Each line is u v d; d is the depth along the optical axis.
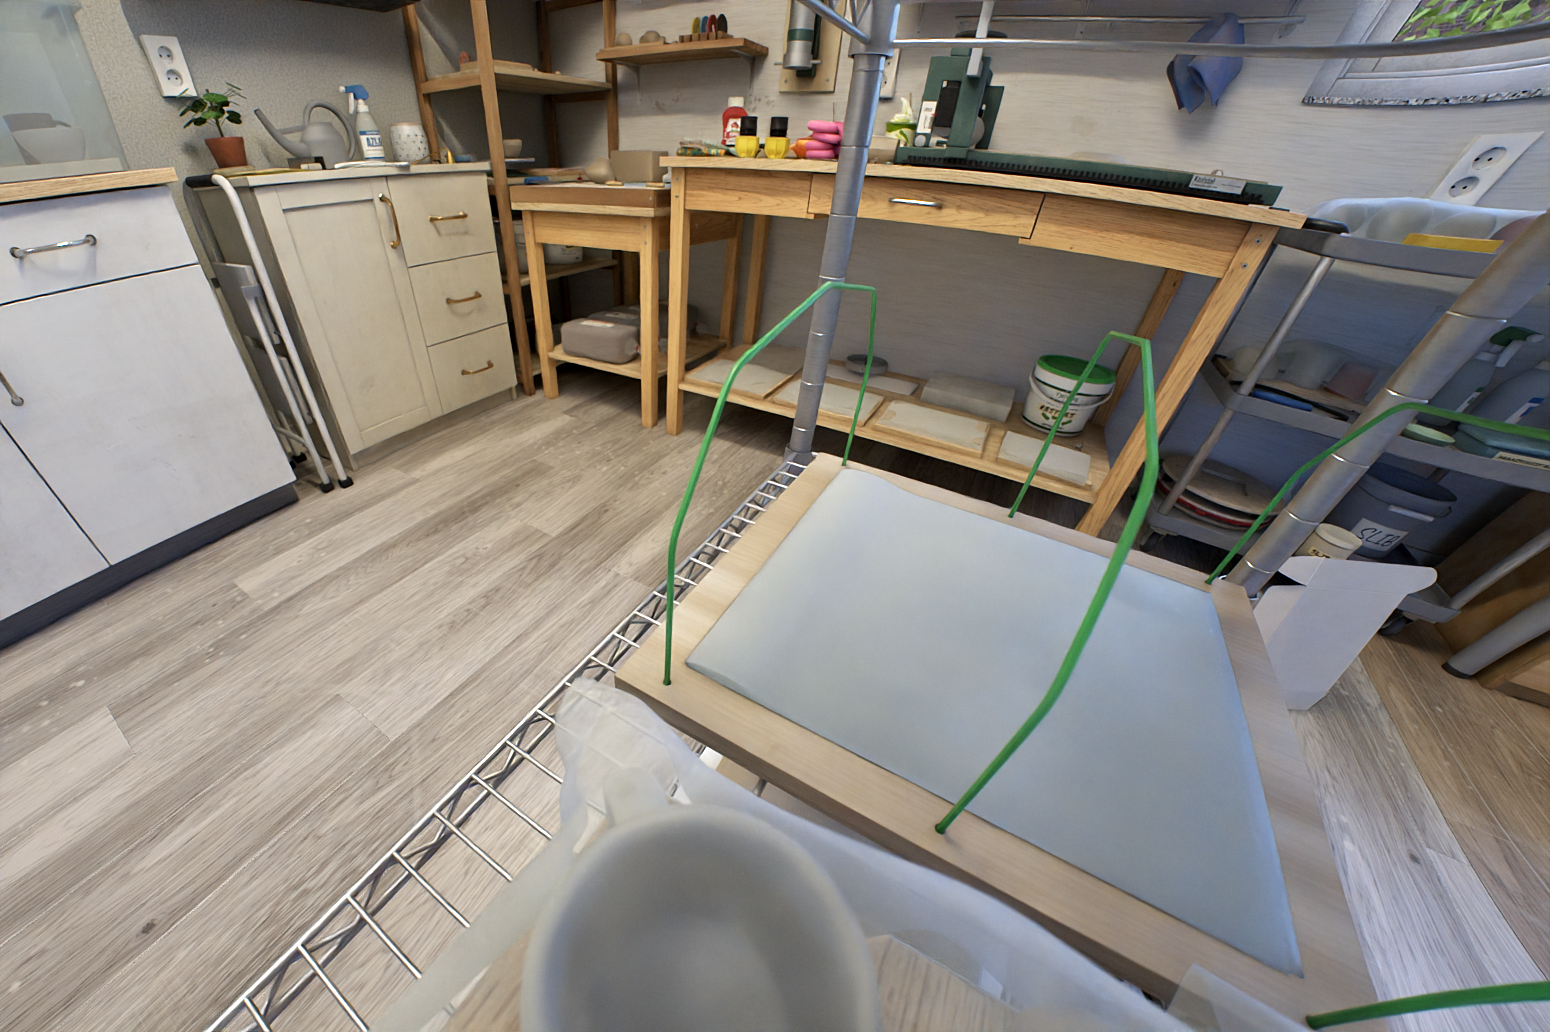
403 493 1.601
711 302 2.256
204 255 1.410
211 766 0.881
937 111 1.060
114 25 1.060
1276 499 0.327
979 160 1.060
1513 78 0.905
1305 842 0.224
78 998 0.606
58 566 1.079
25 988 0.608
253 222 1.241
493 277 1.840
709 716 0.287
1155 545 1.365
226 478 1.322
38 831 0.772
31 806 0.803
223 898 0.717
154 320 1.071
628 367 1.923
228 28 1.231
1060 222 1.008
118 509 1.142
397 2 1.418
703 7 1.646
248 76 1.313
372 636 1.133
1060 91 1.290
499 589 1.258
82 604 1.191
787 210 1.304
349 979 0.650
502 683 1.040
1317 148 1.064
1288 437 1.385
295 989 0.220
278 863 0.761
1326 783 0.848
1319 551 1.131
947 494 0.475
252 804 0.831
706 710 0.290
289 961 0.209
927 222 1.146
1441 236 0.828
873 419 1.584
